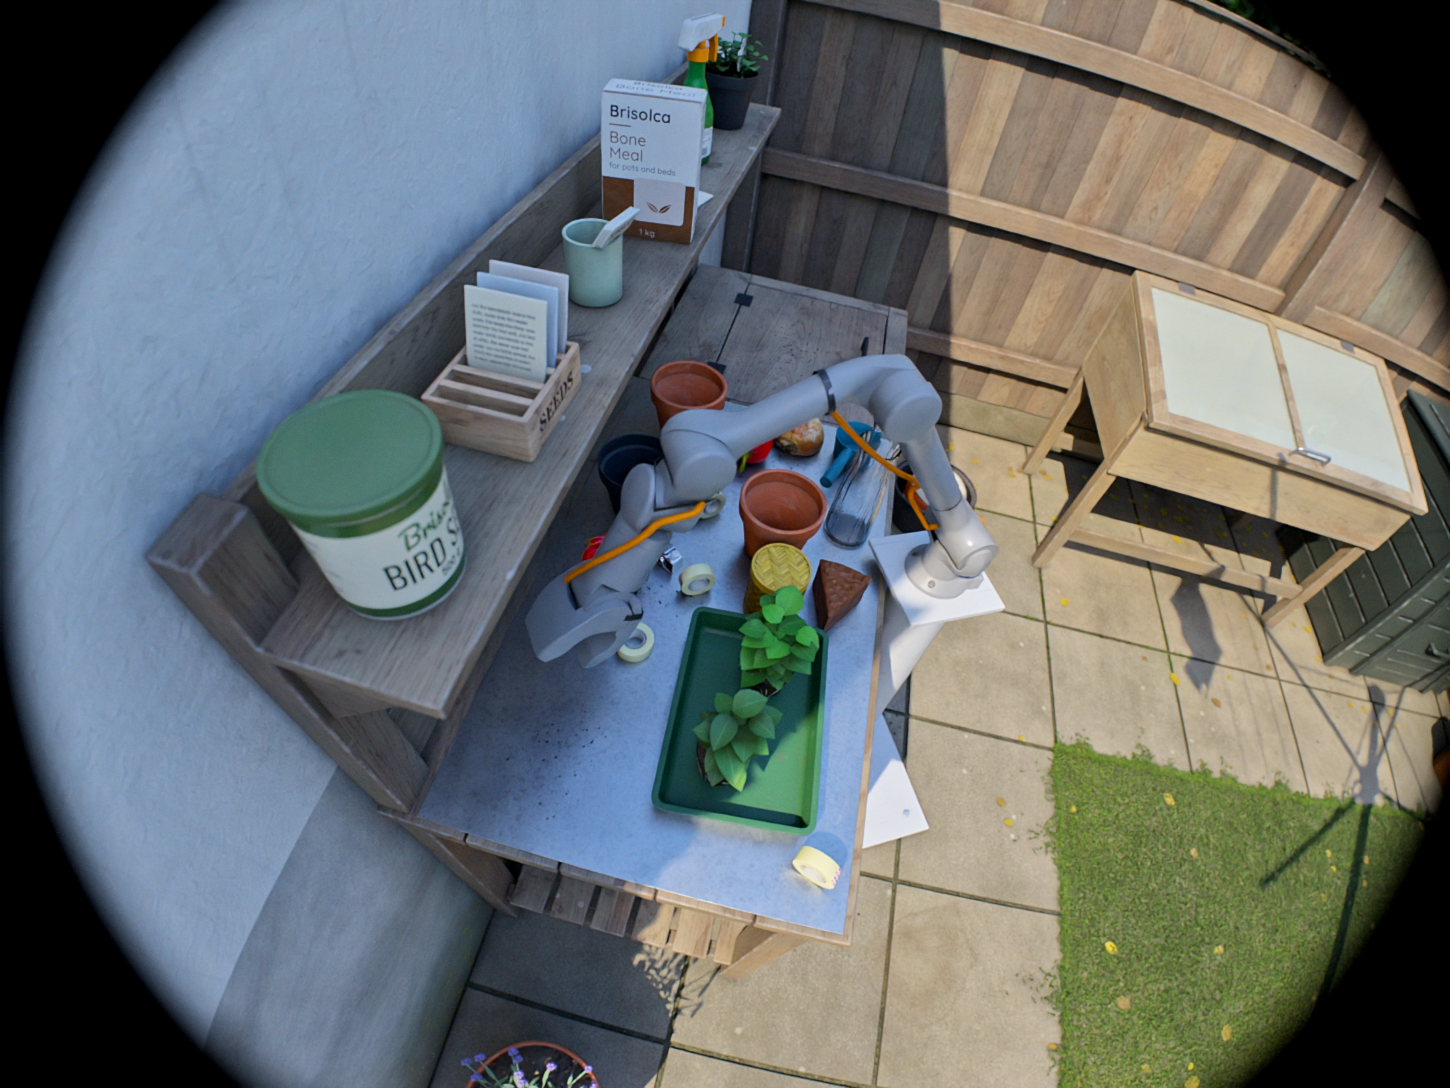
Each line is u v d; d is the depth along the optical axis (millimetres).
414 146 554
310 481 379
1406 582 1868
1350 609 2102
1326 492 1747
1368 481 1670
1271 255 1923
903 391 650
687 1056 1278
